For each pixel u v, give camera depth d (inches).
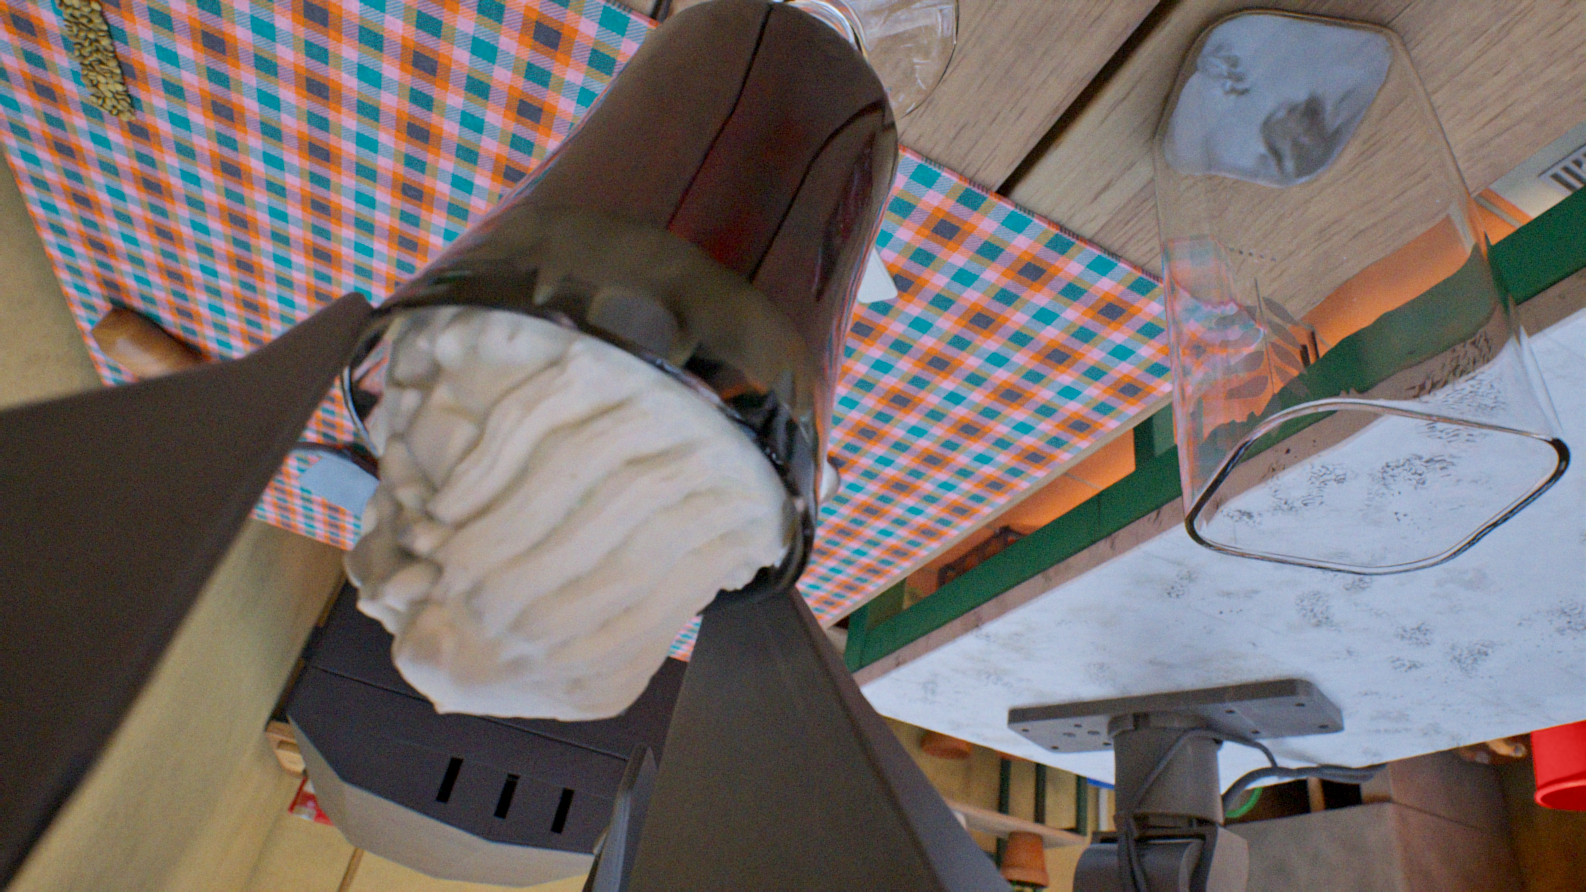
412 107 11.95
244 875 73.10
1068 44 9.80
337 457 20.25
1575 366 10.42
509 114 11.77
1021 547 19.37
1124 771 20.78
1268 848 111.81
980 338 13.81
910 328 13.89
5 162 14.86
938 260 12.63
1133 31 10.03
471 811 32.08
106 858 34.73
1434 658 17.25
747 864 3.76
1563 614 15.12
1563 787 85.16
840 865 3.42
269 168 13.37
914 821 3.40
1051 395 14.65
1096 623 18.35
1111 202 11.44
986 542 83.77
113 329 16.69
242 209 14.26
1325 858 104.12
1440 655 17.11
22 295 16.74
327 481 20.99
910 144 11.24
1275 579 15.70
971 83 10.40
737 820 3.93
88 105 12.91
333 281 15.43
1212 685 20.06
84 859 32.14
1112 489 17.09
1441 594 15.21
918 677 22.67
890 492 18.01
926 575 92.55
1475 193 10.40
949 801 91.05
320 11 10.92
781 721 4.07
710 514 3.79
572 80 11.17
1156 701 20.90
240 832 63.59
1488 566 14.26
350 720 31.83
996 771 113.37
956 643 20.43
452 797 32.04
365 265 14.91
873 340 14.27
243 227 14.64
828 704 3.92
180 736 39.11
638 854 4.27
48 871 28.92
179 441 2.19
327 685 32.06
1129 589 16.89
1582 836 99.82
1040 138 10.89
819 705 3.95
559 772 34.02
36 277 16.96
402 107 11.97
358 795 32.46
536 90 11.38
